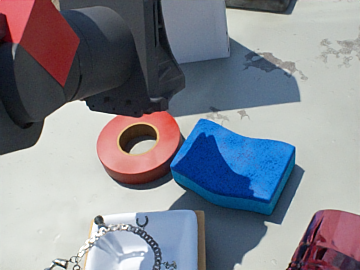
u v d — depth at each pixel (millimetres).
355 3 609
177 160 467
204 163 460
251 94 543
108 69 323
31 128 226
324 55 562
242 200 439
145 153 489
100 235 400
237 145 467
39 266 451
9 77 201
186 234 401
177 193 476
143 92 351
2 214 493
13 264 457
